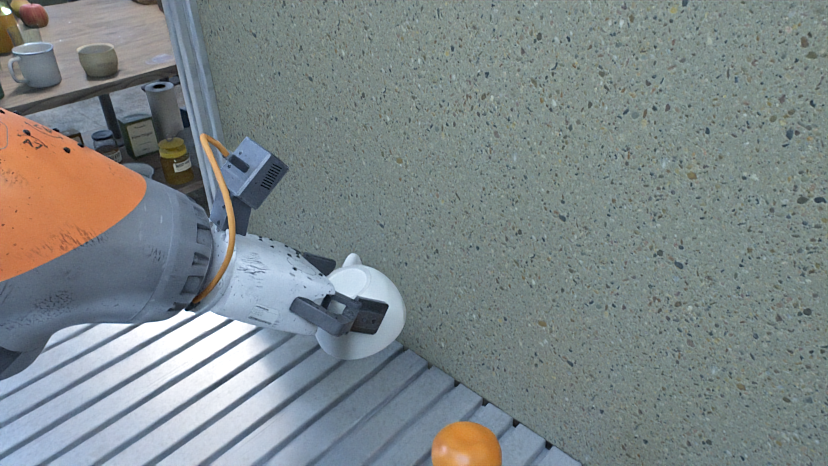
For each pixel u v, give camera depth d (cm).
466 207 61.9
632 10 43.3
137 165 217.5
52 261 37.3
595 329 57.1
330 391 74.0
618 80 45.9
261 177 48.3
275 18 70.4
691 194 45.7
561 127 50.7
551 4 47.1
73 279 38.7
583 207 52.5
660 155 46.1
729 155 42.9
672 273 49.4
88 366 78.2
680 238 47.7
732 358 49.0
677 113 44.0
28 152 36.7
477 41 52.9
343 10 62.5
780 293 44.5
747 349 47.9
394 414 71.1
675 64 42.8
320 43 66.9
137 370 77.5
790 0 37.2
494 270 62.9
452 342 72.7
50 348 81.7
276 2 69.1
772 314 45.5
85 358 79.3
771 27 38.3
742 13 39.0
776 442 49.6
